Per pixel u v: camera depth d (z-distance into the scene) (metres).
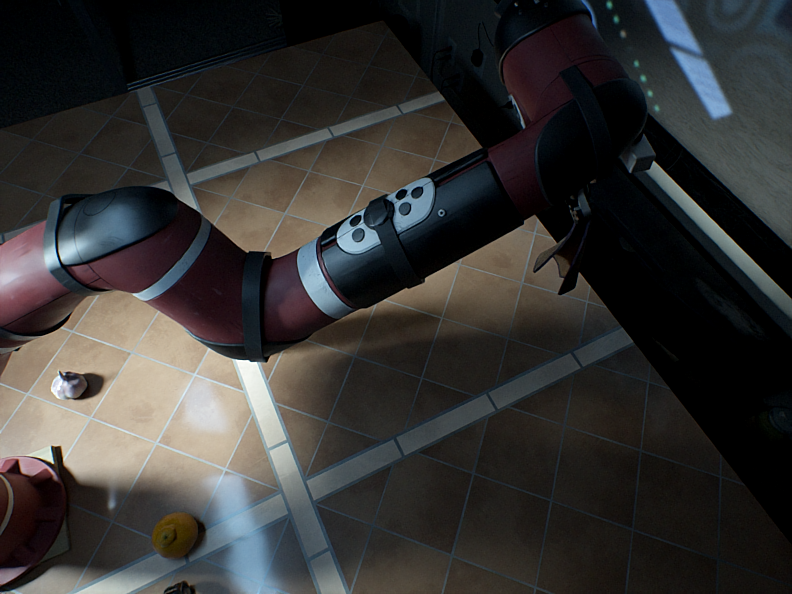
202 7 3.047
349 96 1.375
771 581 0.831
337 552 0.845
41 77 2.733
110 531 0.857
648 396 0.980
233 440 0.931
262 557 0.840
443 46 2.453
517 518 0.873
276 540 0.853
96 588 0.816
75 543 0.847
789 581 0.832
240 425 0.945
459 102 2.509
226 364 1.002
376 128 1.318
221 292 0.496
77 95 2.669
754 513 0.881
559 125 0.405
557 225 1.809
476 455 0.923
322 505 0.880
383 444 0.931
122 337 1.027
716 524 0.872
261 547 0.847
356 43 1.483
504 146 0.429
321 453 0.922
